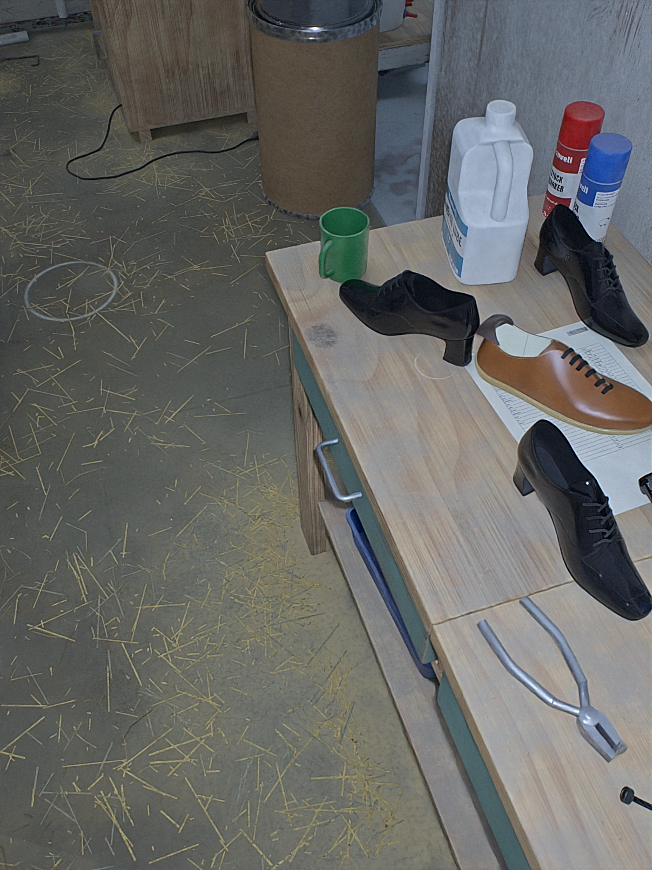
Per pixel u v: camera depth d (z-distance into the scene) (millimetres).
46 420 2319
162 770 1701
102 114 3387
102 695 1805
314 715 1772
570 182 1405
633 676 932
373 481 1112
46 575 1999
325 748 1726
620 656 948
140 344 2513
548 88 1578
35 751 1729
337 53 2472
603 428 1147
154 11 2900
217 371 2436
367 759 1710
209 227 2887
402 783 1680
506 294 1354
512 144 1236
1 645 1883
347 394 1214
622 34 1333
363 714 1772
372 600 1702
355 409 1195
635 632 967
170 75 3084
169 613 1931
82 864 1589
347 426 1175
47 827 1633
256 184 3053
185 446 2252
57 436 2281
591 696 918
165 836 1620
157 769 1702
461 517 1073
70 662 1855
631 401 1142
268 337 2527
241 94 3226
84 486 2170
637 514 1073
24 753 1726
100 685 1820
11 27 3792
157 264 2757
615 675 933
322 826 1627
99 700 1798
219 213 2939
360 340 1288
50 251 2810
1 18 3971
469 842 1405
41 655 1866
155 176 3090
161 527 2085
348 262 1341
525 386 1178
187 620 1918
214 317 2587
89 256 2790
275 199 2925
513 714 906
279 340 2517
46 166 3144
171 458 2227
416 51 3315
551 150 1622
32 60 3694
